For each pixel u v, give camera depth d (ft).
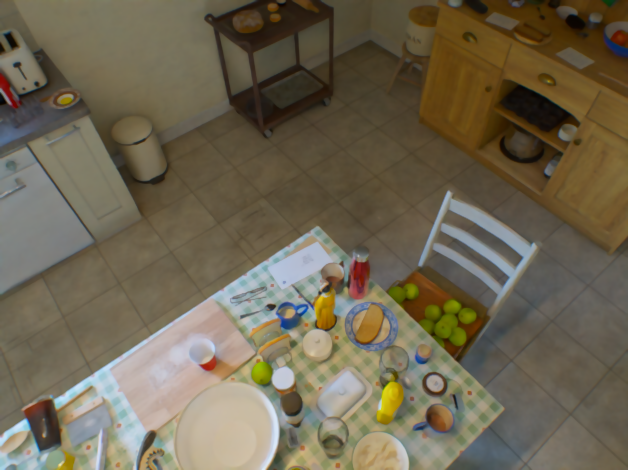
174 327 5.100
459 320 6.150
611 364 7.243
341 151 10.220
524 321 7.723
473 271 6.086
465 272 8.316
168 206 9.464
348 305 5.252
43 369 7.517
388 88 11.222
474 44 8.242
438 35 8.782
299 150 10.284
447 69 9.061
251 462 4.256
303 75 11.199
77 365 7.540
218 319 5.139
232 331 5.049
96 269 8.624
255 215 9.247
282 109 10.490
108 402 4.700
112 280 8.472
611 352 7.356
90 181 7.776
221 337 5.012
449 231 5.981
